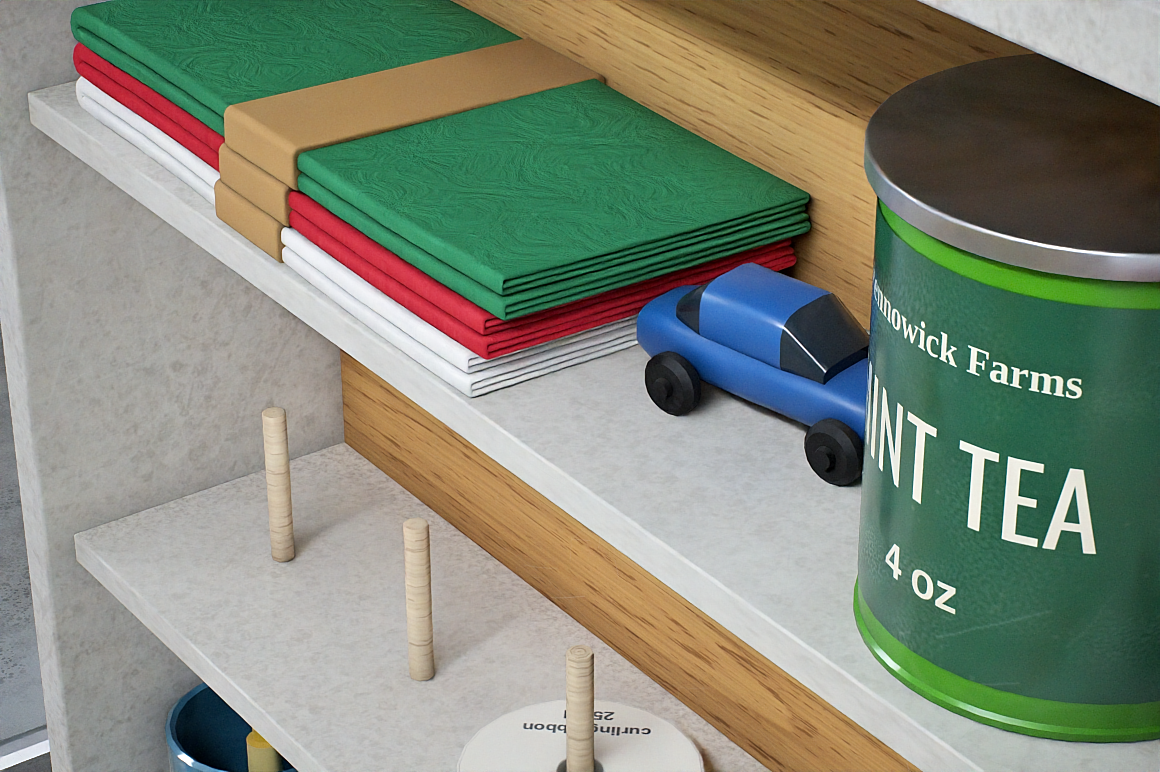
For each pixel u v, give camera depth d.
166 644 1.017
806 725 0.907
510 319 0.773
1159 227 0.590
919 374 0.622
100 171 0.943
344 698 0.968
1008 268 0.592
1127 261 0.578
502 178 0.820
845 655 0.672
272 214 0.850
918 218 0.601
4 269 1.009
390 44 0.911
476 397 0.784
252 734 1.107
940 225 0.596
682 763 0.908
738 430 0.767
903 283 0.619
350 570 1.040
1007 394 0.605
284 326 1.084
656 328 0.776
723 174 0.828
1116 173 0.614
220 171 0.871
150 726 1.124
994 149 0.626
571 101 0.873
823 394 0.742
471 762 0.909
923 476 0.631
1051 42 0.527
